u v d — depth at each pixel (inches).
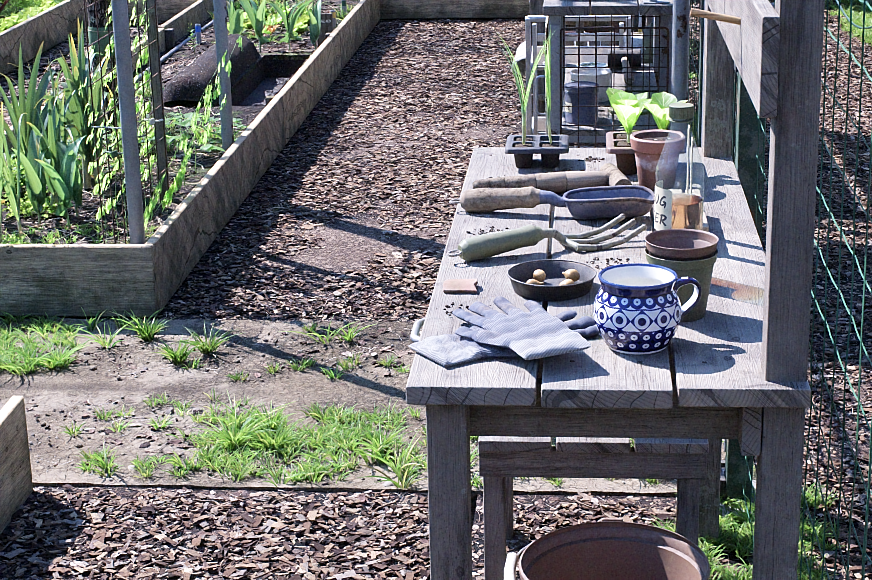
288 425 147.69
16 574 123.06
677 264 81.99
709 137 115.82
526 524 129.25
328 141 256.14
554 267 90.74
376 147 251.42
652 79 200.49
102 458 143.21
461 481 78.34
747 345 80.07
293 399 155.69
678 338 81.22
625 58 205.65
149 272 176.18
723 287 88.59
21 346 168.12
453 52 326.60
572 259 93.96
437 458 78.08
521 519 130.69
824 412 149.00
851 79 292.73
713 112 115.26
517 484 136.22
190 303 182.59
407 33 349.61
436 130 260.25
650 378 76.22
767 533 77.85
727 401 75.05
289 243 203.00
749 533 125.80
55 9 344.51
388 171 236.43
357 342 170.23
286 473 139.36
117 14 171.10
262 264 196.47
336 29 307.29
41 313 178.53
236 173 217.43
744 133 122.40
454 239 98.25
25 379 161.89
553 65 173.53
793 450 76.47
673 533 104.86
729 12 85.94
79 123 210.42
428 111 275.12
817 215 210.07
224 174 210.23
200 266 195.19
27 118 210.72
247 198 225.70
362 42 338.31
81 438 147.64
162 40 313.77
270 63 297.39
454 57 321.39
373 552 124.99
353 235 206.51
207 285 189.36
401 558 123.87
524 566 102.63
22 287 177.88
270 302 183.26
